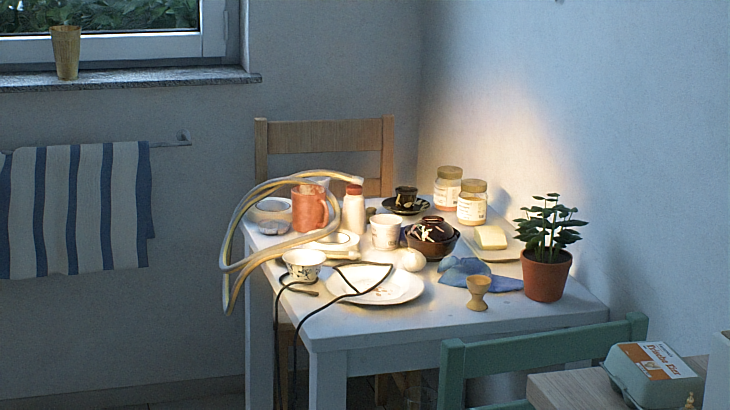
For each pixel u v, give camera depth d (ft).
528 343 6.602
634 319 6.804
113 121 10.667
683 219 7.043
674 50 7.013
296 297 7.976
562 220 8.613
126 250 10.759
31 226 10.465
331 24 10.947
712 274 6.786
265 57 10.872
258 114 11.025
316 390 7.592
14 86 10.184
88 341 11.266
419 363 7.813
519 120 9.225
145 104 10.700
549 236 8.843
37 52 10.606
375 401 11.699
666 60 7.106
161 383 11.587
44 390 11.299
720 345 5.189
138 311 11.311
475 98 10.068
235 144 11.055
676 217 7.116
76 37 10.295
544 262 7.997
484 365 6.545
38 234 10.478
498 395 10.018
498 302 7.992
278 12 10.773
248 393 9.971
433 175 11.211
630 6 7.472
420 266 8.404
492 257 8.701
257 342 9.784
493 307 7.912
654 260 7.398
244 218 9.397
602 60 7.871
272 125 10.665
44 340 11.140
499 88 9.560
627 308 7.771
